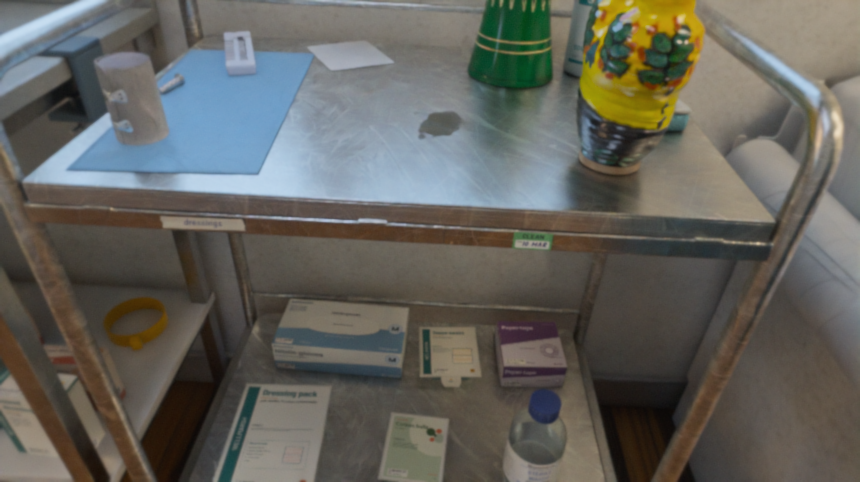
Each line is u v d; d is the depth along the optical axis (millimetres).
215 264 1180
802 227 470
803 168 450
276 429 897
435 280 1181
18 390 806
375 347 1008
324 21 885
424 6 793
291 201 482
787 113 941
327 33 895
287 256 1160
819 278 674
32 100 627
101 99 732
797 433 890
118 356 1046
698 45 434
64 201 491
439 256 1144
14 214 495
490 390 1021
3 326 628
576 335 1144
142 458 724
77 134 1017
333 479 870
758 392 1001
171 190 481
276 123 593
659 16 426
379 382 1026
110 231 1141
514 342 1045
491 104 659
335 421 955
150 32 895
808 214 462
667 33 423
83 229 1141
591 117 500
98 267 1198
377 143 566
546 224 485
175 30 902
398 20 880
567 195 497
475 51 721
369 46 817
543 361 1009
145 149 535
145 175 498
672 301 1189
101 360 621
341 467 887
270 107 626
